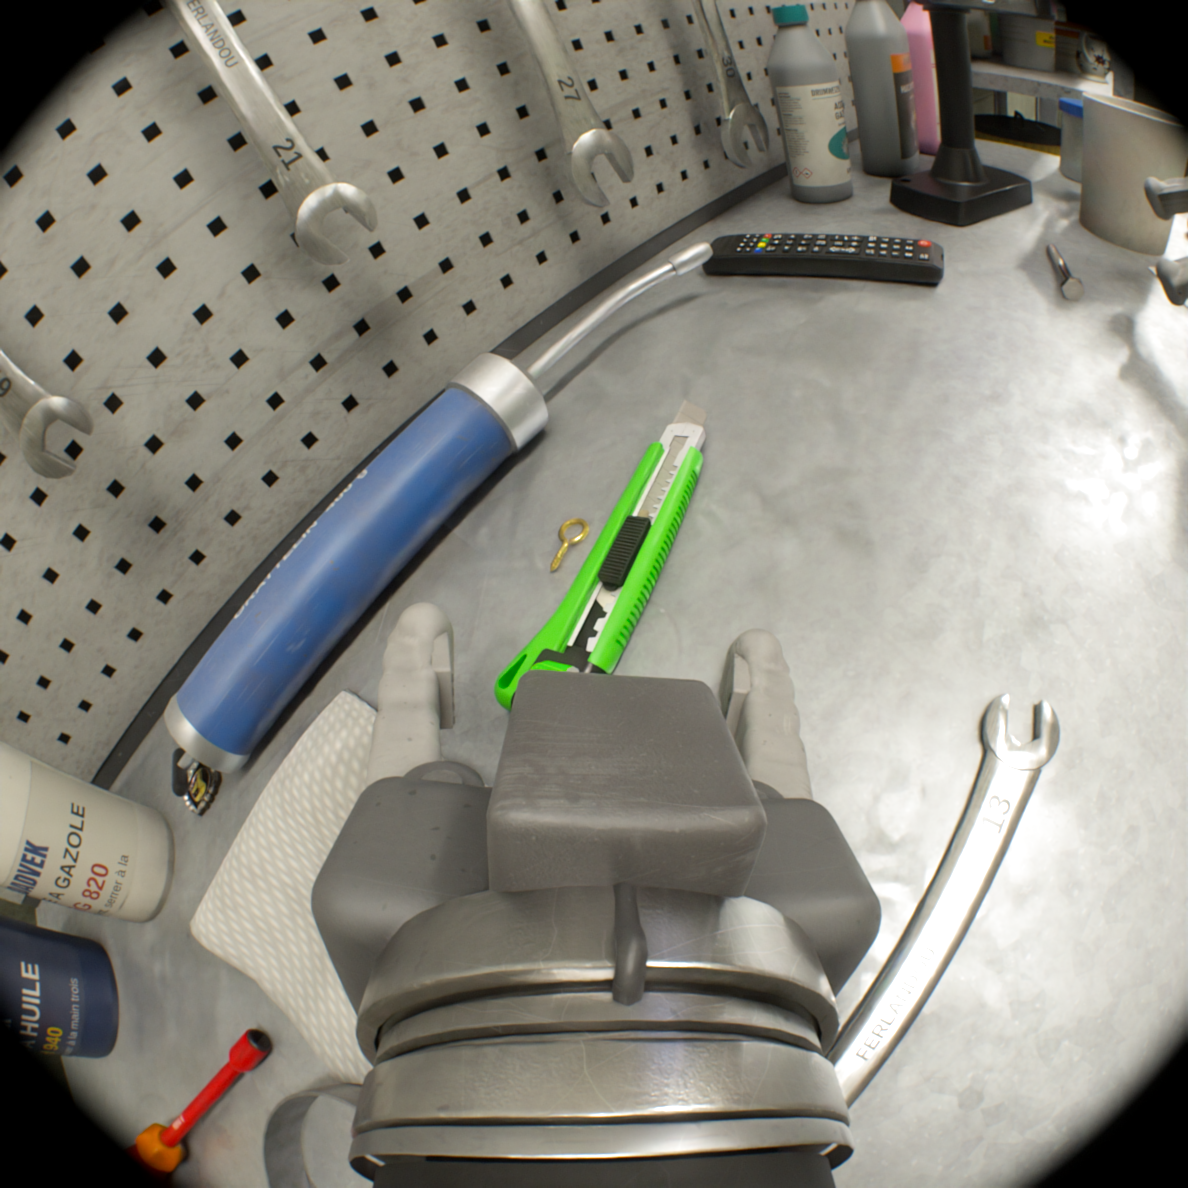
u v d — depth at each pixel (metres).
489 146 0.291
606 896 0.052
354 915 0.057
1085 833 0.121
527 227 0.347
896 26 0.288
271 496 0.318
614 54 0.297
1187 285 0.160
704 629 0.217
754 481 0.252
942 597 0.188
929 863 0.140
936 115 0.406
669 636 0.221
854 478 0.234
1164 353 0.202
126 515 0.248
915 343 0.272
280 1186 0.101
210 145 0.179
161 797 0.270
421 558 0.302
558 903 0.051
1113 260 0.262
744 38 0.351
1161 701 0.128
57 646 0.236
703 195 0.438
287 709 0.272
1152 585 0.150
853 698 0.181
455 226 0.311
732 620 0.215
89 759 0.275
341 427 0.332
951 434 0.228
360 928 0.057
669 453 0.268
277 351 0.276
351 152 0.237
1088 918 0.105
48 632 0.228
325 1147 0.126
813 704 0.185
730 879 0.054
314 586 0.248
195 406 0.265
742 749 0.133
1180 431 0.175
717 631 0.215
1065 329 0.240
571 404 0.339
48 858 0.156
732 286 0.368
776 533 0.232
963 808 0.145
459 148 0.279
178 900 0.220
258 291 0.248
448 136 0.269
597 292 0.424
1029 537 0.186
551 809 0.052
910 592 0.194
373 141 0.241
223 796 0.252
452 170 0.286
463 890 0.062
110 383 0.208
